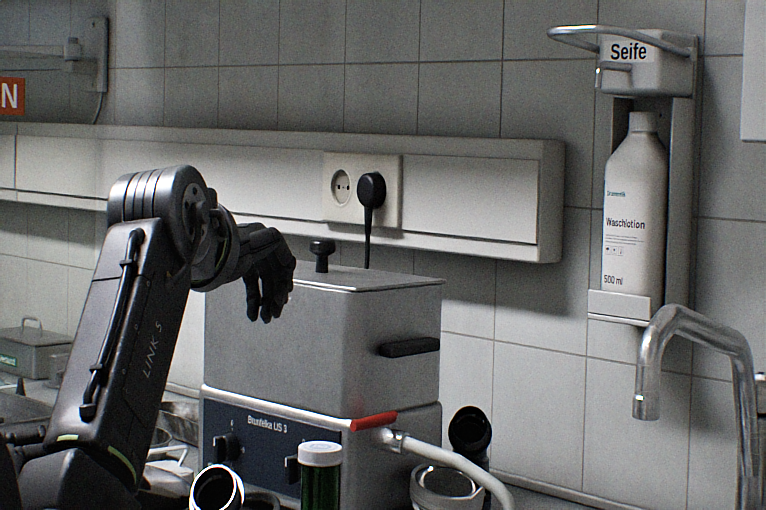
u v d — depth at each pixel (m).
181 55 2.124
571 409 1.586
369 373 1.393
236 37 2.023
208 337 1.534
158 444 1.622
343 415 1.387
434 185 1.660
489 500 1.530
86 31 2.296
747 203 1.412
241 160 1.933
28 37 2.461
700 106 1.450
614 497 1.544
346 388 1.384
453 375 1.720
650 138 1.432
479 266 1.684
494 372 1.671
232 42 2.030
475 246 1.619
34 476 0.881
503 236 1.582
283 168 1.866
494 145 1.593
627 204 1.424
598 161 1.549
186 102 2.118
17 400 1.901
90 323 0.952
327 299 1.397
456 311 1.714
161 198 0.996
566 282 1.586
